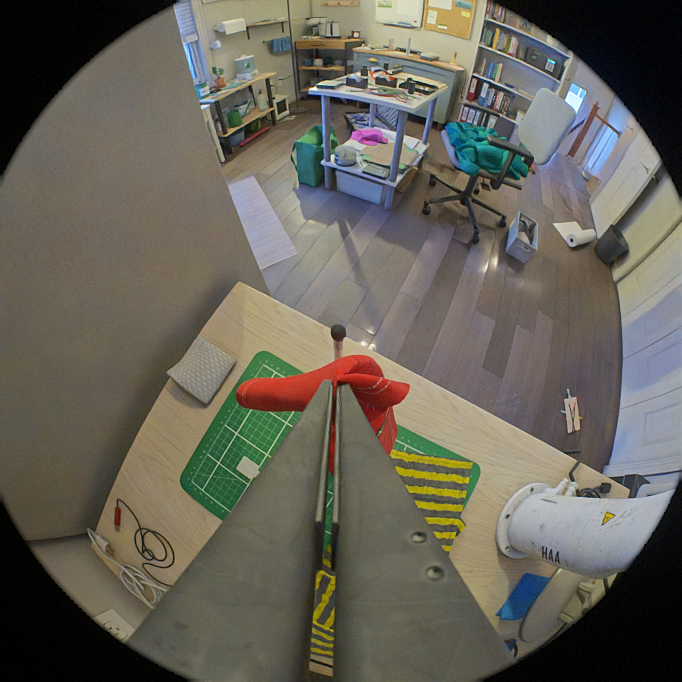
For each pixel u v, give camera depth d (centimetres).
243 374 36.3
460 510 28.1
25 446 14.3
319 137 149.5
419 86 98.2
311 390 13.8
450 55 137.8
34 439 15.9
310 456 5.8
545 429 99.5
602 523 11.8
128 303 26.8
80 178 13.3
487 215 150.5
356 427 7.4
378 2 103.8
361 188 145.1
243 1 79.3
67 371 20.4
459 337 117.9
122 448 33.7
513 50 87.6
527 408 104.0
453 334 118.5
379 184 135.9
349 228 142.6
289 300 125.6
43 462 17.3
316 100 229.8
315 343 38.3
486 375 110.8
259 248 137.8
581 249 145.0
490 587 23.2
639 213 98.7
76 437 23.4
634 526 7.6
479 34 89.5
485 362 113.1
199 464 31.4
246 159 176.2
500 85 126.9
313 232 141.7
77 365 21.8
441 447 32.3
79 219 15.6
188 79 16.0
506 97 136.8
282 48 151.3
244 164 173.2
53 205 12.0
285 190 157.1
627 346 106.9
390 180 127.3
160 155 20.2
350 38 144.5
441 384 110.0
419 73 149.7
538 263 136.3
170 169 22.6
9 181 6.1
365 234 140.8
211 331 39.2
